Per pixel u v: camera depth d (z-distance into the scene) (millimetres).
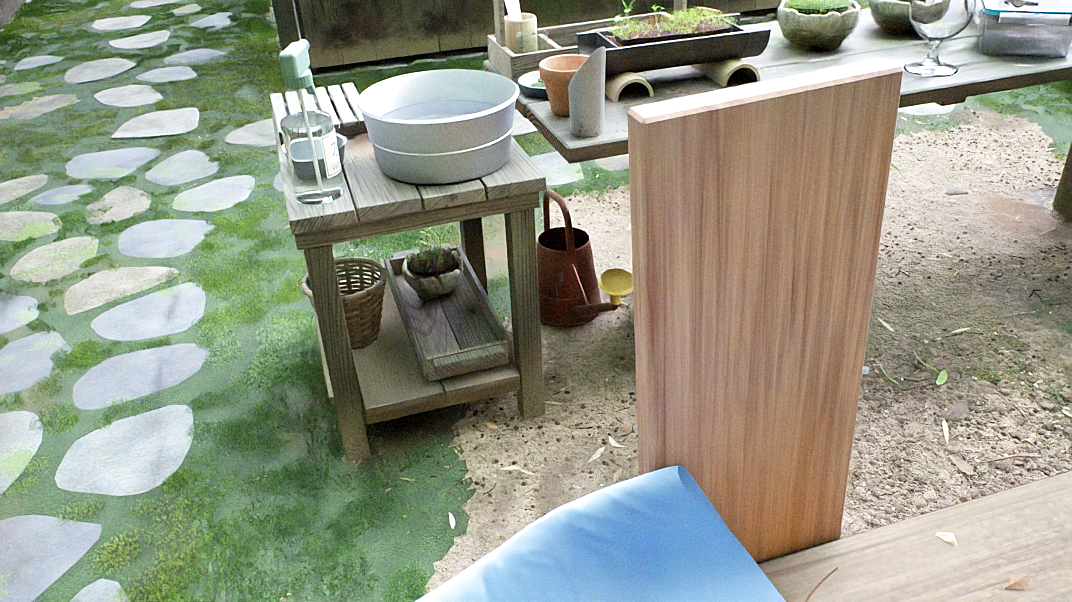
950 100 1454
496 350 1432
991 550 352
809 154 266
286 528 1306
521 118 2809
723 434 314
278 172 2523
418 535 1288
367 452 1441
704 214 265
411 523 1310
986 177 2266
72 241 2194
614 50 1381
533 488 1361
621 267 1954
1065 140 2445
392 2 3295
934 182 2255
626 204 2232
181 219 2278
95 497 1392
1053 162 2320
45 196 2450
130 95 3227
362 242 2105
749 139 257
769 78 1473
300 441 1486
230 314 1848
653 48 1398
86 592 1226
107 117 3026
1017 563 346
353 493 1371
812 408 322
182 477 1422
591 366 1637
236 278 1990
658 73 1525
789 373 309
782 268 285
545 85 1351
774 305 292
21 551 1299
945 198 2176
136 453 1479
